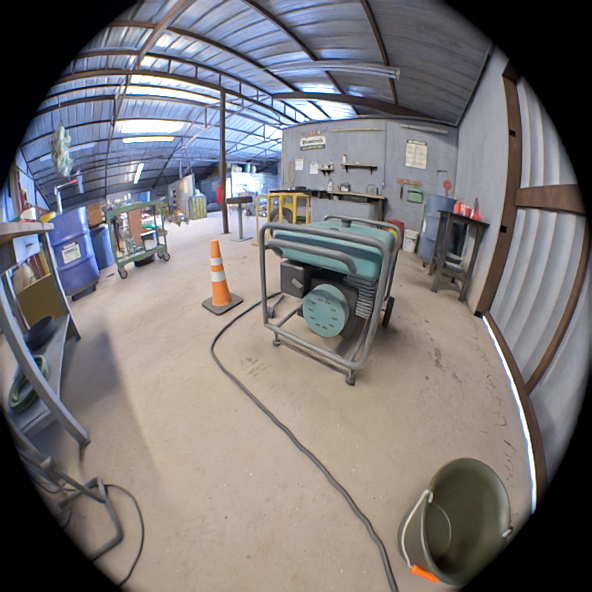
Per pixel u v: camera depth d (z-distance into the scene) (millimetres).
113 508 261
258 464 533
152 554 201
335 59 1781
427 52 852
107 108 2586
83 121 2259
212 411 695
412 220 3157
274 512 400
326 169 3642
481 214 1294
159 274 2023
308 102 3891
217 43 1516
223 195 3672
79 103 1559
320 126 3433
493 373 736
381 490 432
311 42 1475
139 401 661
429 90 1525
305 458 557
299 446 582
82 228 1331
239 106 5119
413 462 488
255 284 1752
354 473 498
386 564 222
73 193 4974
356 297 760
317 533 344
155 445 517
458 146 2026
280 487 470
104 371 747
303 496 445
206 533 315
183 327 1170
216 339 1085
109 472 358
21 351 184
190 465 491
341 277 839
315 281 848
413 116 2312
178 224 6182
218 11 818
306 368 927
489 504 173
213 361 939
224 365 922
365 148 3134
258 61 2193
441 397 701
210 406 714
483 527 141
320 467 516
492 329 1031
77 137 2587
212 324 1215
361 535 322
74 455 324
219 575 215
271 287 1701
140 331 1093
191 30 1074
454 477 292
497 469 321
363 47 1310
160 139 5712
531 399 420
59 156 1810
